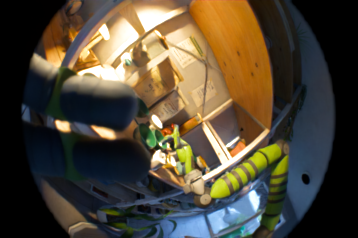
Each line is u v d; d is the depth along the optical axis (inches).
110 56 20.48
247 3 5.38
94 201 20.94
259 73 14.04
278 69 16.62
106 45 19.78
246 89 21.89
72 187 15.65
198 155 48.47
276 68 17.23
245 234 80.22
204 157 50.45
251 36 10.06
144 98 24.89
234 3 7.19
